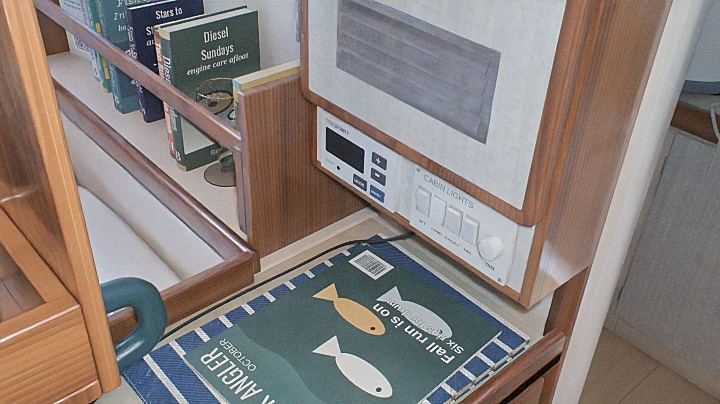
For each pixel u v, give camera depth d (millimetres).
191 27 931
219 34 966
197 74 970
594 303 755
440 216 692
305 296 798
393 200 745
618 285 2009
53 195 282
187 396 686
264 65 1068
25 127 276
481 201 629
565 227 633
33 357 310
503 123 579
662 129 654
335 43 710
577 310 761
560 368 814
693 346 1874
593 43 512
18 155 302
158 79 940
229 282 808
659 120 639
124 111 1170
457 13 574
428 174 690
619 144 629
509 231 634
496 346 756
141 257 1016
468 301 812
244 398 678
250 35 1002
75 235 296
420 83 630
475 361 737
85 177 1222
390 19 634
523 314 831
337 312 779
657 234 1832
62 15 1119
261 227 851
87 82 1262
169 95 922
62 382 328
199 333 754
